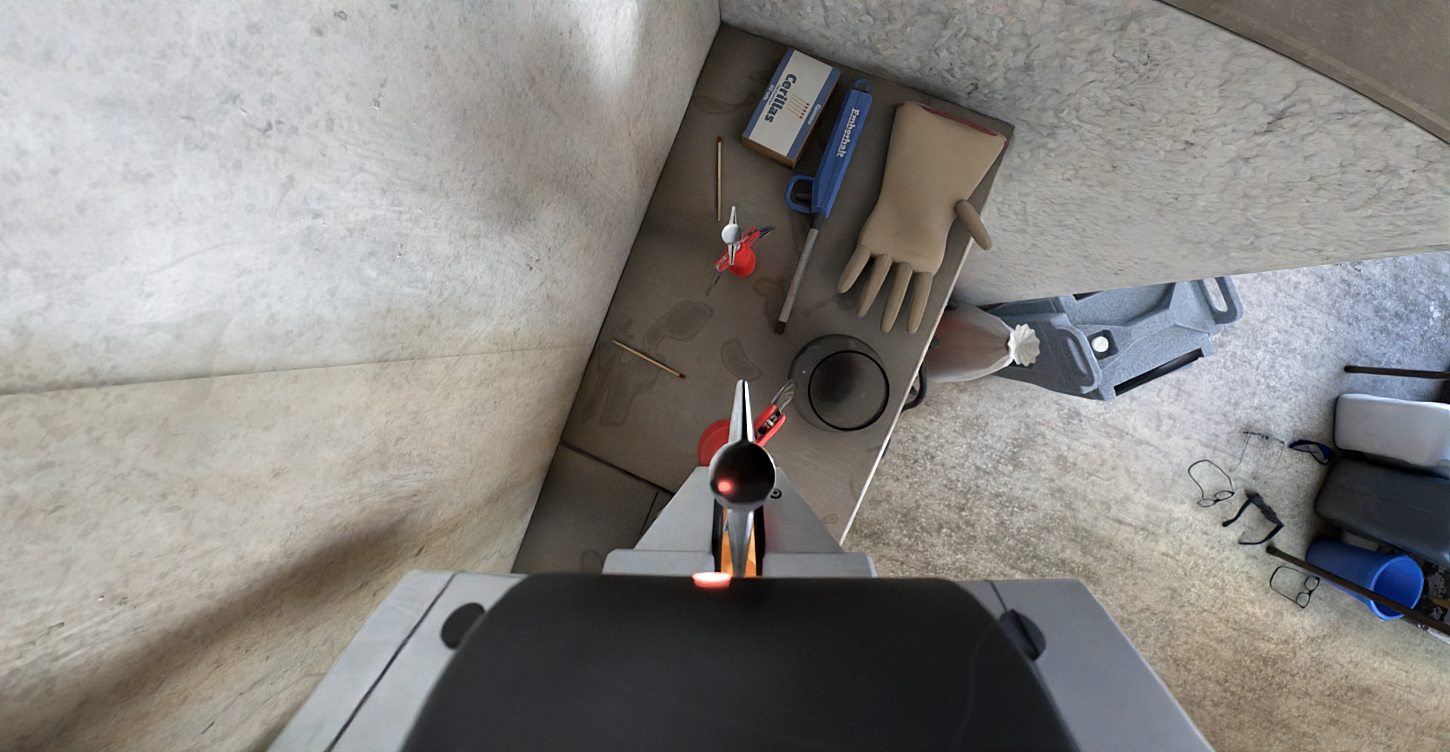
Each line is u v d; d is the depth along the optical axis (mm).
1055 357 874
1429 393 1080
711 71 415
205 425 127
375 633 53
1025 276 741
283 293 138
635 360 430
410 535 256
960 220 392
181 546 130
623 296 430
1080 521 1215
